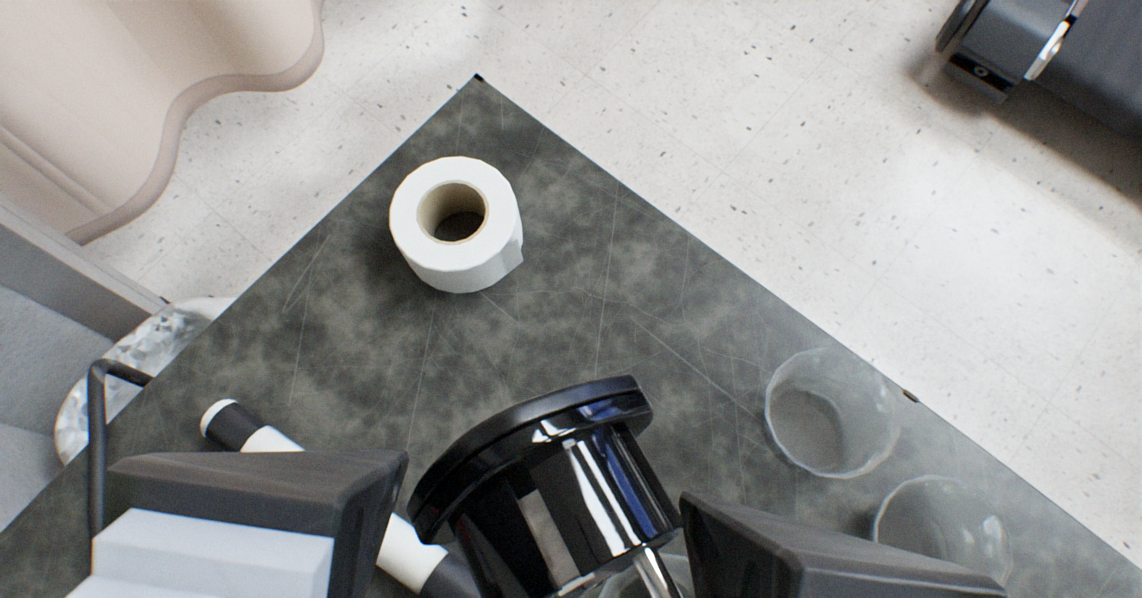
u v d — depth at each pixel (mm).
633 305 297
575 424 124
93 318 905
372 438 283
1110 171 1294
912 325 1215
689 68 1392
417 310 300
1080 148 1311
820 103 1357
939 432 277
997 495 269
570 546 118
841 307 1229
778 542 100
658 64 1397
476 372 290
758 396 284
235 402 280
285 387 291
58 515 278
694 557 132
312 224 1312
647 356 290
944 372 1188
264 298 304
